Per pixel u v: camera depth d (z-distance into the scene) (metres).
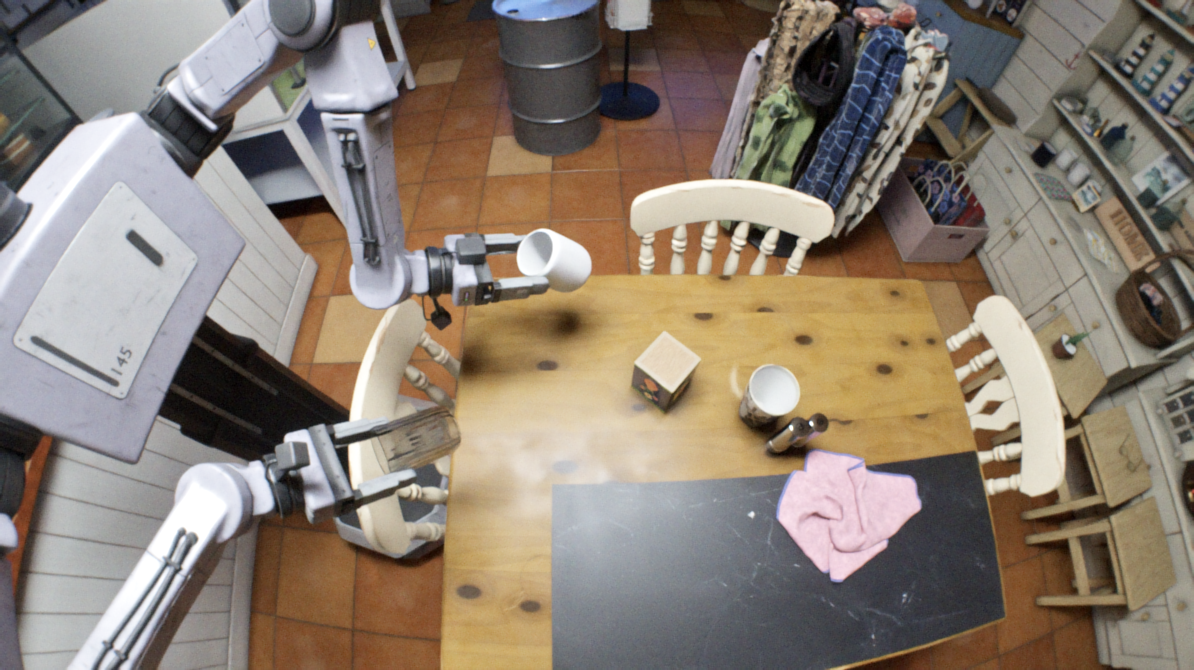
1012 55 1.658
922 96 1.045
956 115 2.104
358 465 0.614
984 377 1.434
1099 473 0.962
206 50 0.313
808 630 0.592
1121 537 0.847
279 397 0.830
